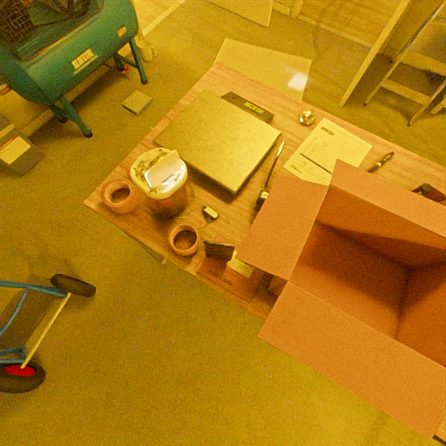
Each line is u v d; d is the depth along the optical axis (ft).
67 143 6.055
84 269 4.961
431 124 6.850
